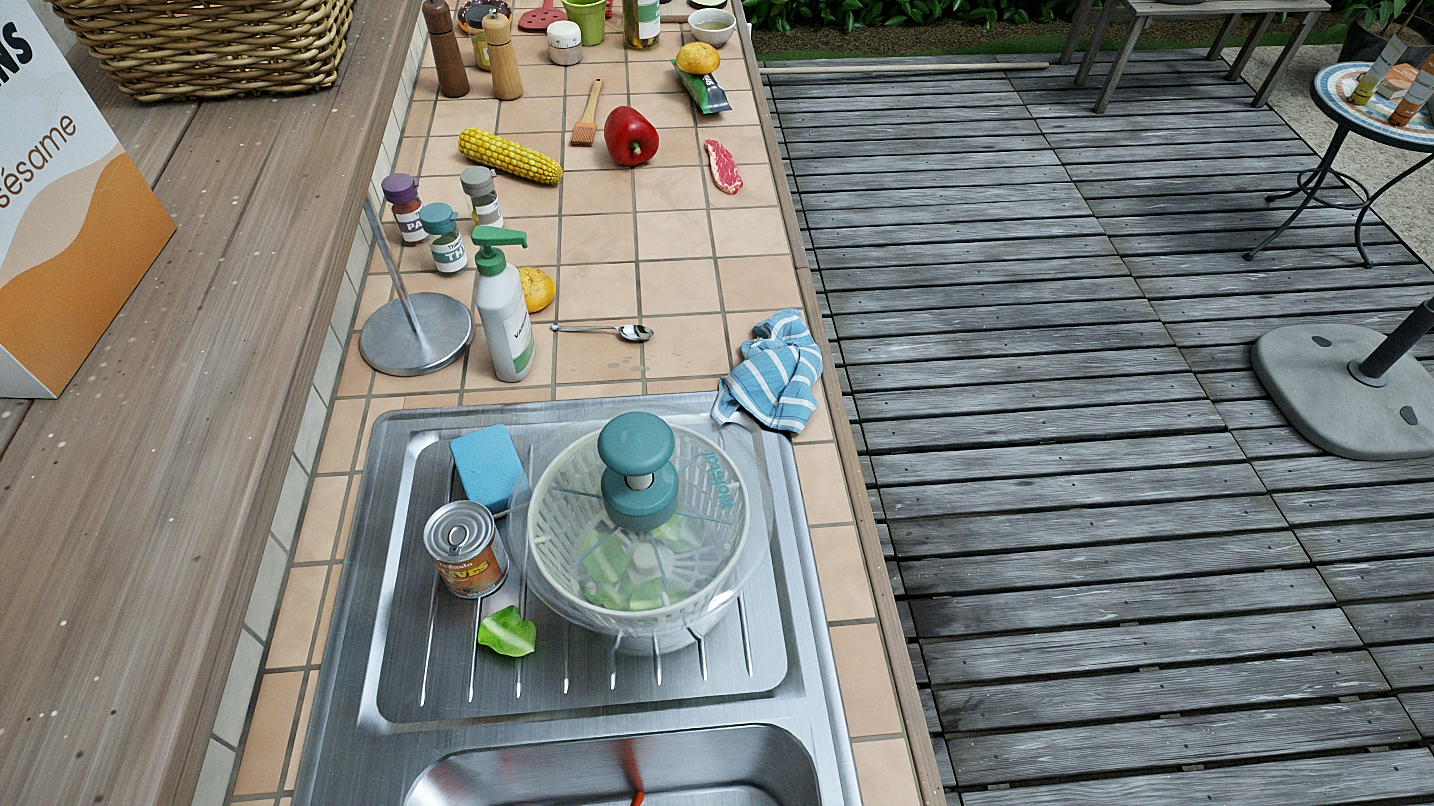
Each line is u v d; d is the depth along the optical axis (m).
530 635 0.786
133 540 0.336
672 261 1.142
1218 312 2.394
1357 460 2.057
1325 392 2.109
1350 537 1.912
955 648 1.717
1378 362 2.075
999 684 1.693
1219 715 1.640
